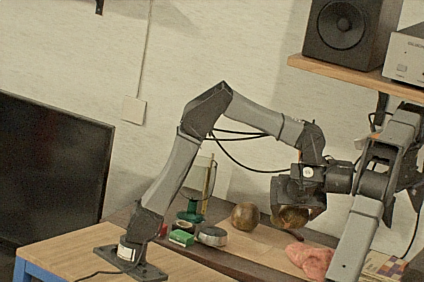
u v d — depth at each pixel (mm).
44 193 3165
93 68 3308
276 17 3031
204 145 3200
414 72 2504
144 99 3255
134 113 3265
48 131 3118
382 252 3031
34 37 3376
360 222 2392
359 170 2419
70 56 3334
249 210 2933
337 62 2603
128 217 2941
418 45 2488
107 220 2897
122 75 3271
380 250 3033
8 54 3428
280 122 2501
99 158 3064
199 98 2546
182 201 3120
